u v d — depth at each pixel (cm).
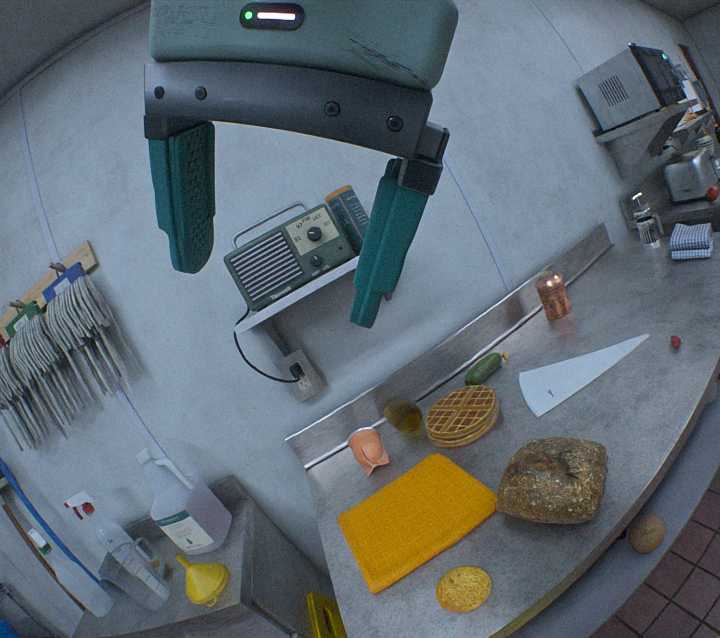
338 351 90.8
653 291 65.3
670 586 45.6
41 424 67.3
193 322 81.6
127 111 71.9
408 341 95.3
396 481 61.5
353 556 48.3
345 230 81.9
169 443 81.3
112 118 70.9
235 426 85.5
